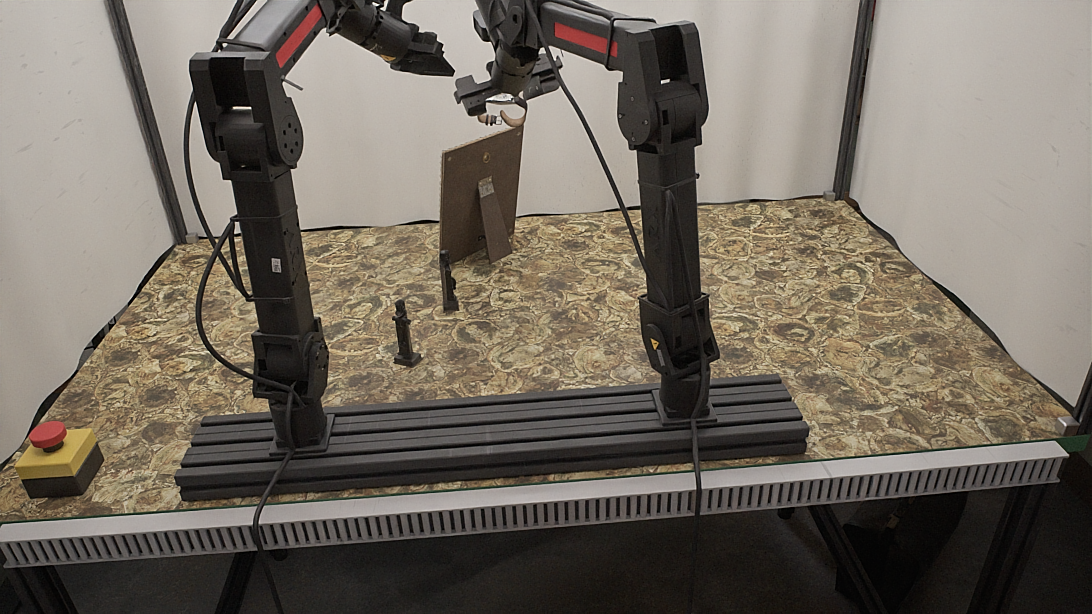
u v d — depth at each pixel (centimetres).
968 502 211.3
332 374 117.1
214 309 136.1
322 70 149.5
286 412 90.6
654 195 87.5
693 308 91.3
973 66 118.4
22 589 99.4
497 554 202.8
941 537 181.3
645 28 81.4
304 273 91.3
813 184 168.8
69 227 123.8
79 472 95.3
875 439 99.1
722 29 151.2
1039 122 106.0
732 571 194.8
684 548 202.0
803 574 192.9
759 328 123.5
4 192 106.2
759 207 165.4
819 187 169.2
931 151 132.3
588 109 155.7
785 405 99.5
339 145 156.9
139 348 125.8
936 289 132.0
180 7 141.6
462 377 115.0
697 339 93.3
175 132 153.2
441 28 146.3
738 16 149.7
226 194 160.3
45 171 118.1
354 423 100.1
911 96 139.1
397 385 113.9
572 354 119.2
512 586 193.6
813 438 99.9
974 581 188.4
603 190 164.9
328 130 155.5
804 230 154.5
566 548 203.7
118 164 141.2
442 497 93.8
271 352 91.6
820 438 99.8
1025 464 95.9
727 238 152.7
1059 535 199.5
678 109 83.2
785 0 149.2
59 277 120.5
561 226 160.8
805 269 140.2
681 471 95.8
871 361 114.3
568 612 186.2
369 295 138.3
